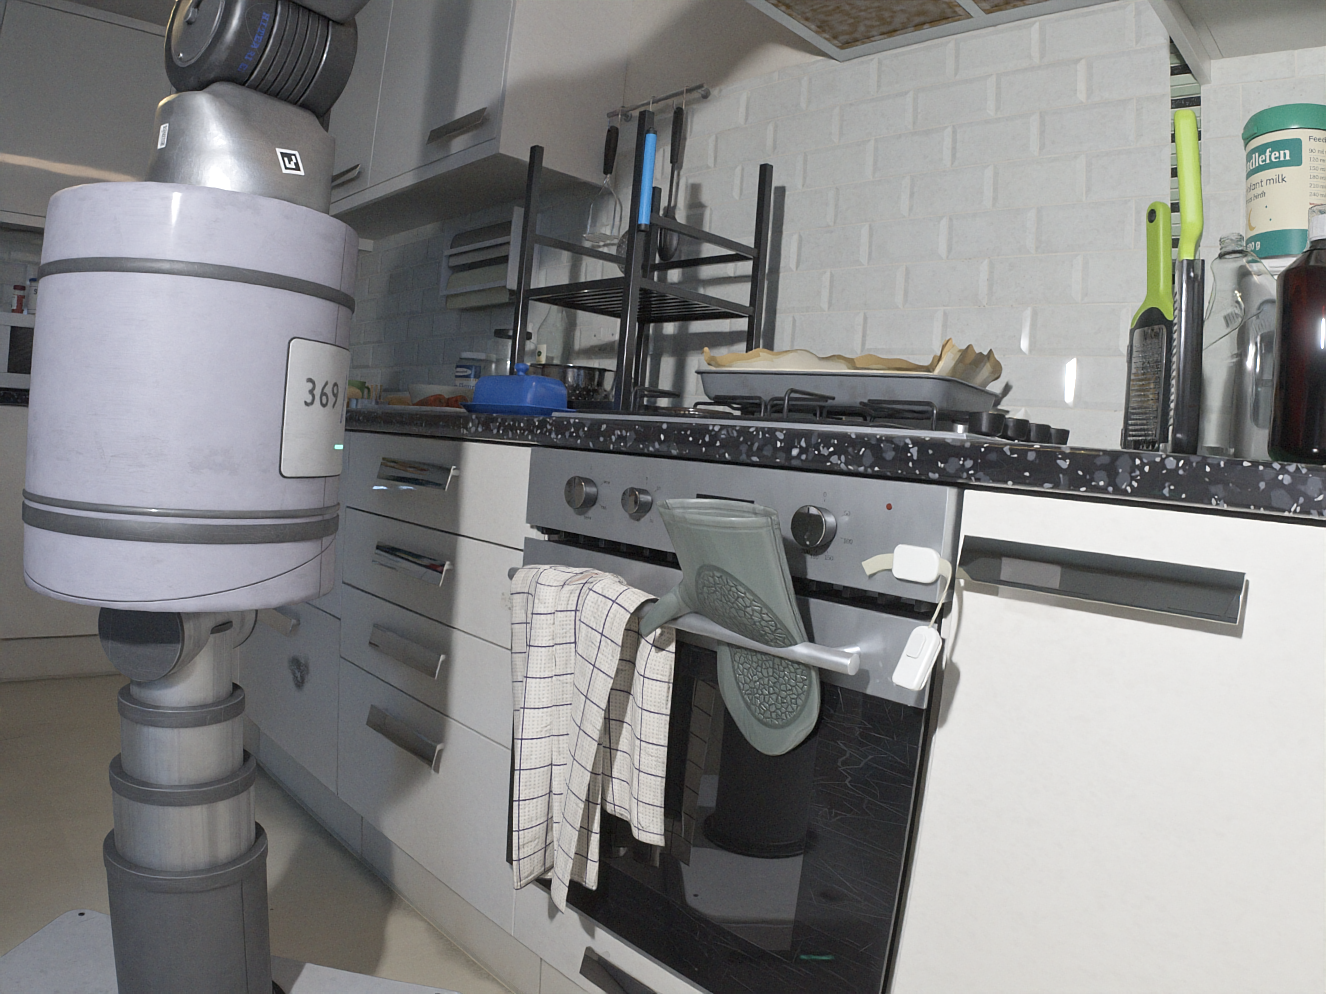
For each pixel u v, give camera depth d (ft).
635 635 3.200
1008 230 4.233
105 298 2.033
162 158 2.224
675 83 5.995
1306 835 1.751
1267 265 2.965
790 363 3.908
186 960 2.381
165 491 2.101
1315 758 1.753
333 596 5.385
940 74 4.490
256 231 2.164
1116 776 2.098
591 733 3.027
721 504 2.696
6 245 8.793
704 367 5.721
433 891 4.854
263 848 2.634
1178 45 3.211
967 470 2.369
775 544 2.418
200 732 2.443
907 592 2.496
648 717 3.099
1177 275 2.130
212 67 2.220
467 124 5.814
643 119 4.098
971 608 2.419
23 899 4.298
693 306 4.760
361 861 5.512
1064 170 4.011
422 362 8.349
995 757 2.346
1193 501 1.934
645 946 3.235
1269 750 1.830
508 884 4.000
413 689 4.636
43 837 5.046
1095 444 3.921
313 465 2.421
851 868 2.594
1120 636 2.111
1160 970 1.968
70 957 2.814
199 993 2.403
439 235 8.224
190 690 2.447
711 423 3.176
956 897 2.404
